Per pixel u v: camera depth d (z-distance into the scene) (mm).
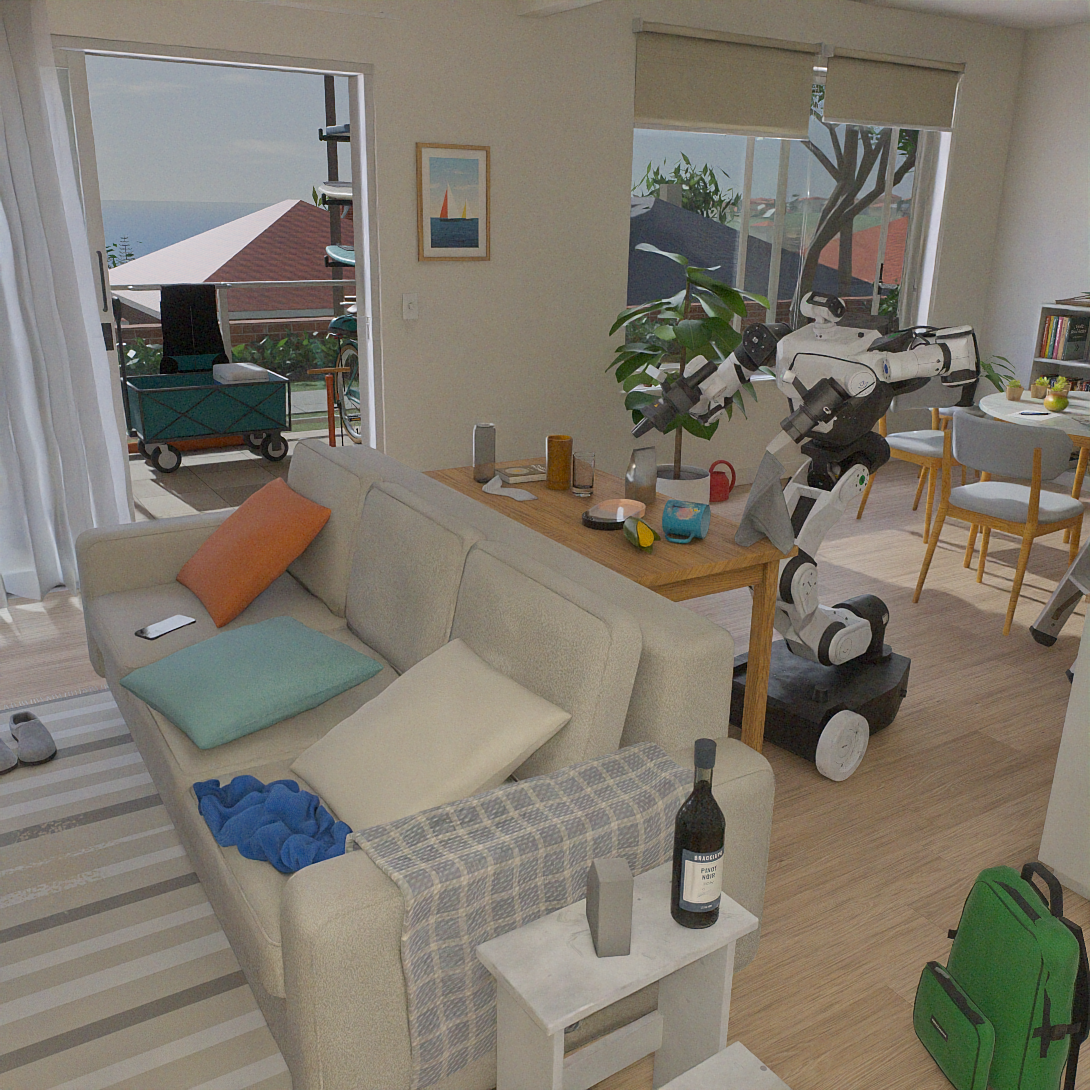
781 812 2780
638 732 1972
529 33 4646
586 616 1884
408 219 4587
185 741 2197
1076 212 6225
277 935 1639
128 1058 1934
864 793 2879
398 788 1801
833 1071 1944
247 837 1793
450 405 4953
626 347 4875
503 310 4962
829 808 2803
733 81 5275
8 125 3578
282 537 2814
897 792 2887
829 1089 1904
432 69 4459
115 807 2730
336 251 6380
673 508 2559
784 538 2501
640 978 1467
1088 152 6110
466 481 3066
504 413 5123
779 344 2893
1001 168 6556
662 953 1516
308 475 3041
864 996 2132
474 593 2172
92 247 3999
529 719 1851
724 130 5319
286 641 2335
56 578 4209
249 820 1817
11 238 3645
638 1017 1867
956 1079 1860
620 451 5571
